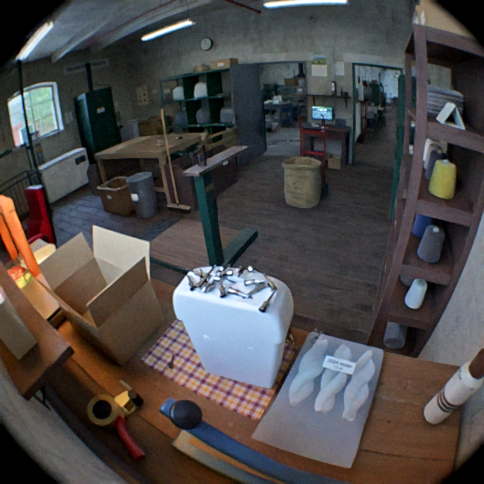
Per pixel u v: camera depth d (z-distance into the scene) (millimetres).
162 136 4469
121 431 568
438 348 1078
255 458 363
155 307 937
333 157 5136
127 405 650
